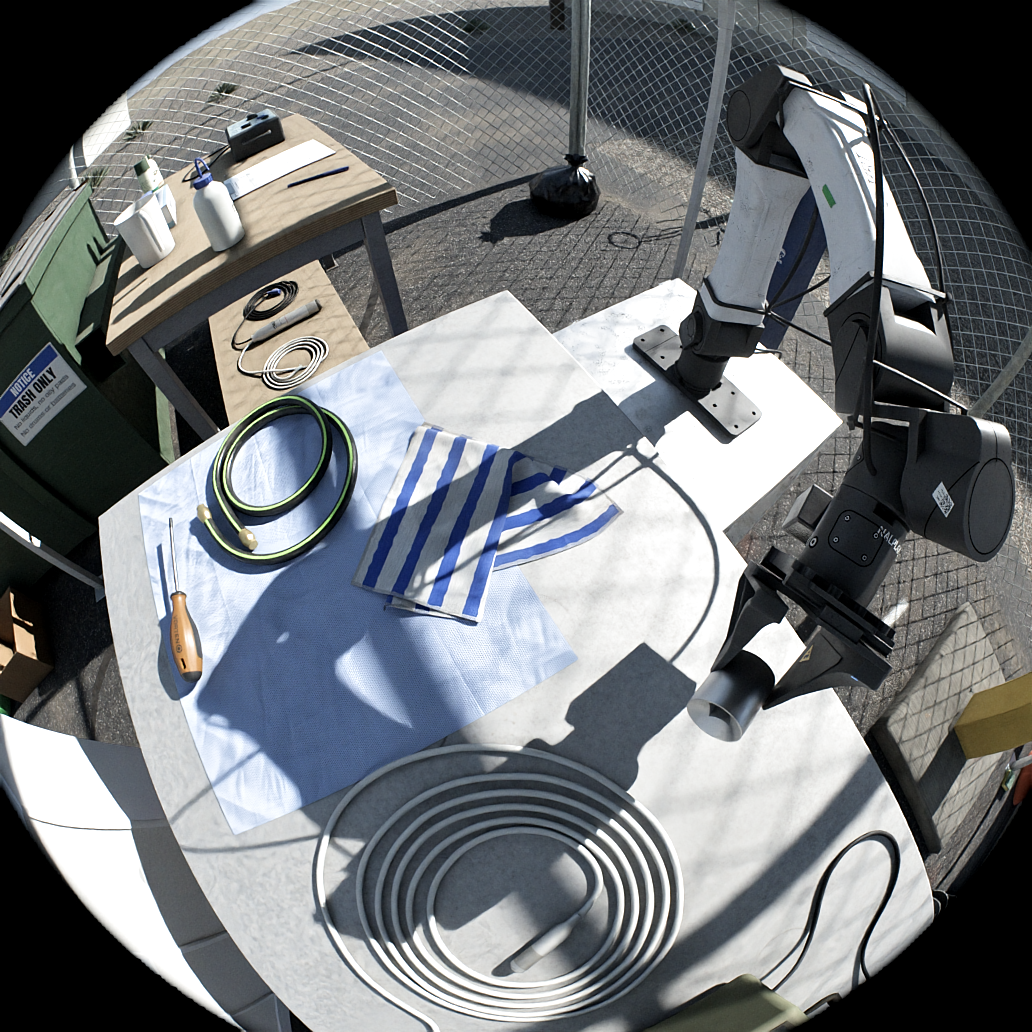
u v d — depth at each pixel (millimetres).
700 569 443
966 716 871
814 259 909
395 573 444
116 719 1052
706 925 297
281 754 374
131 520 483
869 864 297
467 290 1726
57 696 1059
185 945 427
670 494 478
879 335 204
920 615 1133
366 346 1383
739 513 535
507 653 415
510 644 418
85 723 1032
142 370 1286
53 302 706
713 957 279
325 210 761
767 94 223
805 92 193
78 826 306
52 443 906
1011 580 1142
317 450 511
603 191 2087
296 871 326
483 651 416
